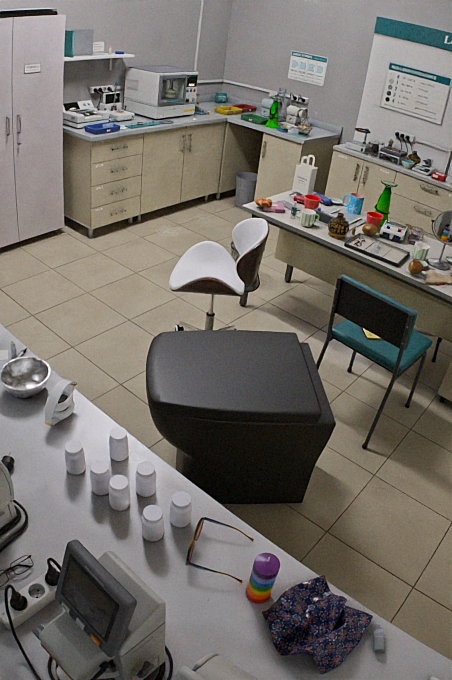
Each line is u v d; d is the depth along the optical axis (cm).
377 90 449.9
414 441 278.3
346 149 456.6
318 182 504.6
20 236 401.1
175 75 433.9
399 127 451.4
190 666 100.5
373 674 102.0
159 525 123.6
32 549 118.8
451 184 413.8
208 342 220.5
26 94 345.6
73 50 379.2
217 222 493.9
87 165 397.5
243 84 539.8
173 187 480.1
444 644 178.9
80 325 329.3
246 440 199.6
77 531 125.7
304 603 116.6
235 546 128.9
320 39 466.0
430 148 440.7
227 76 550.9
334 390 307.4
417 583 203.6
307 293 400.7
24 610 101.1
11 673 91.0
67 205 435.9
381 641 107.0
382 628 112.4
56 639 78.6
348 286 247.7
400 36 412.4
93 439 153.0
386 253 295.9
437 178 416.4
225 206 531.6
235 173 539.8
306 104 505.3
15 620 99.2
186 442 201.1
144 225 468.8
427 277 277.7
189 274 287.2
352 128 484.6
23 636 99.2
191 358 209.6
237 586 119.2
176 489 142.0
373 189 454.1
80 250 414.3
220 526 133.6
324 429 198.5
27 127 360.2
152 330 334.9
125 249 424.7
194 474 217.6
